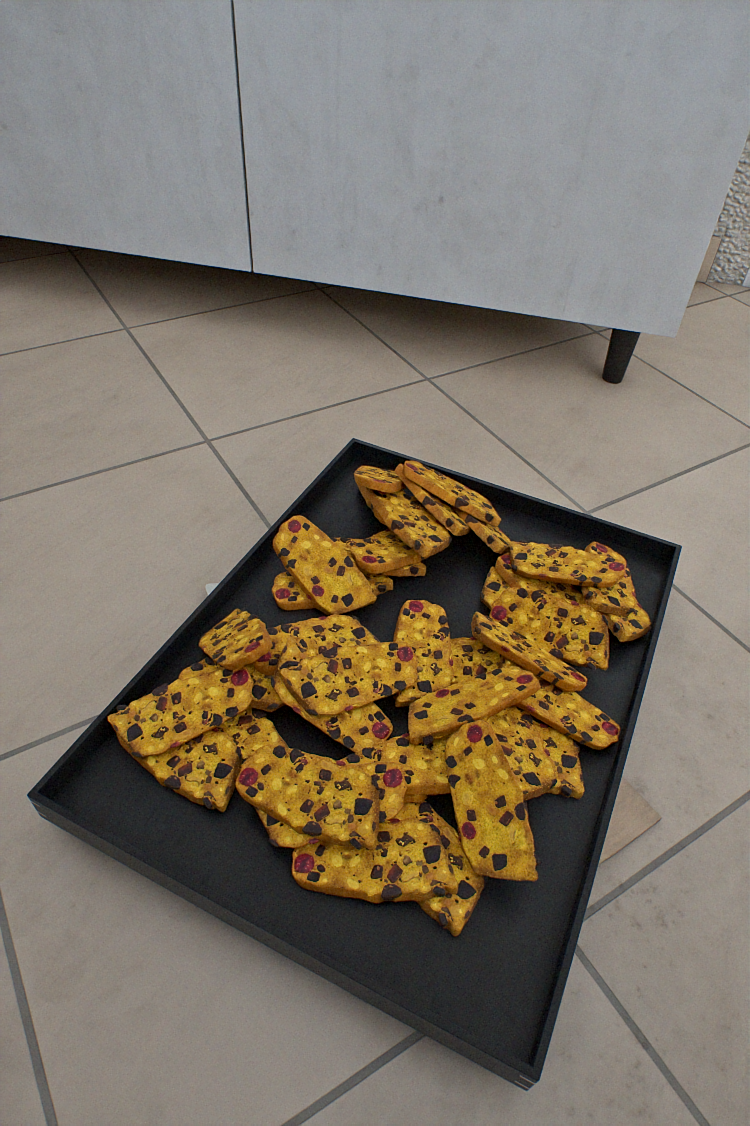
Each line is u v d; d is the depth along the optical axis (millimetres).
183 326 1013
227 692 493
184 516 727
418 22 691
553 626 565
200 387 901
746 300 1181
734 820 521
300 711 497
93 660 594
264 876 438
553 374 970
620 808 519
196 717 485
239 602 596
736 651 637
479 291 861
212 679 499
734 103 675
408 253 849
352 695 503
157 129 818
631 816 515
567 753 501
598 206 766
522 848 424
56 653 597
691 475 822
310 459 806
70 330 989
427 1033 387
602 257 801
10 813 497
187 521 722
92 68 788
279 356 966
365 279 884
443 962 409
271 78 754
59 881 466
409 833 444
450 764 460
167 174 851
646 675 540
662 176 732
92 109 819
